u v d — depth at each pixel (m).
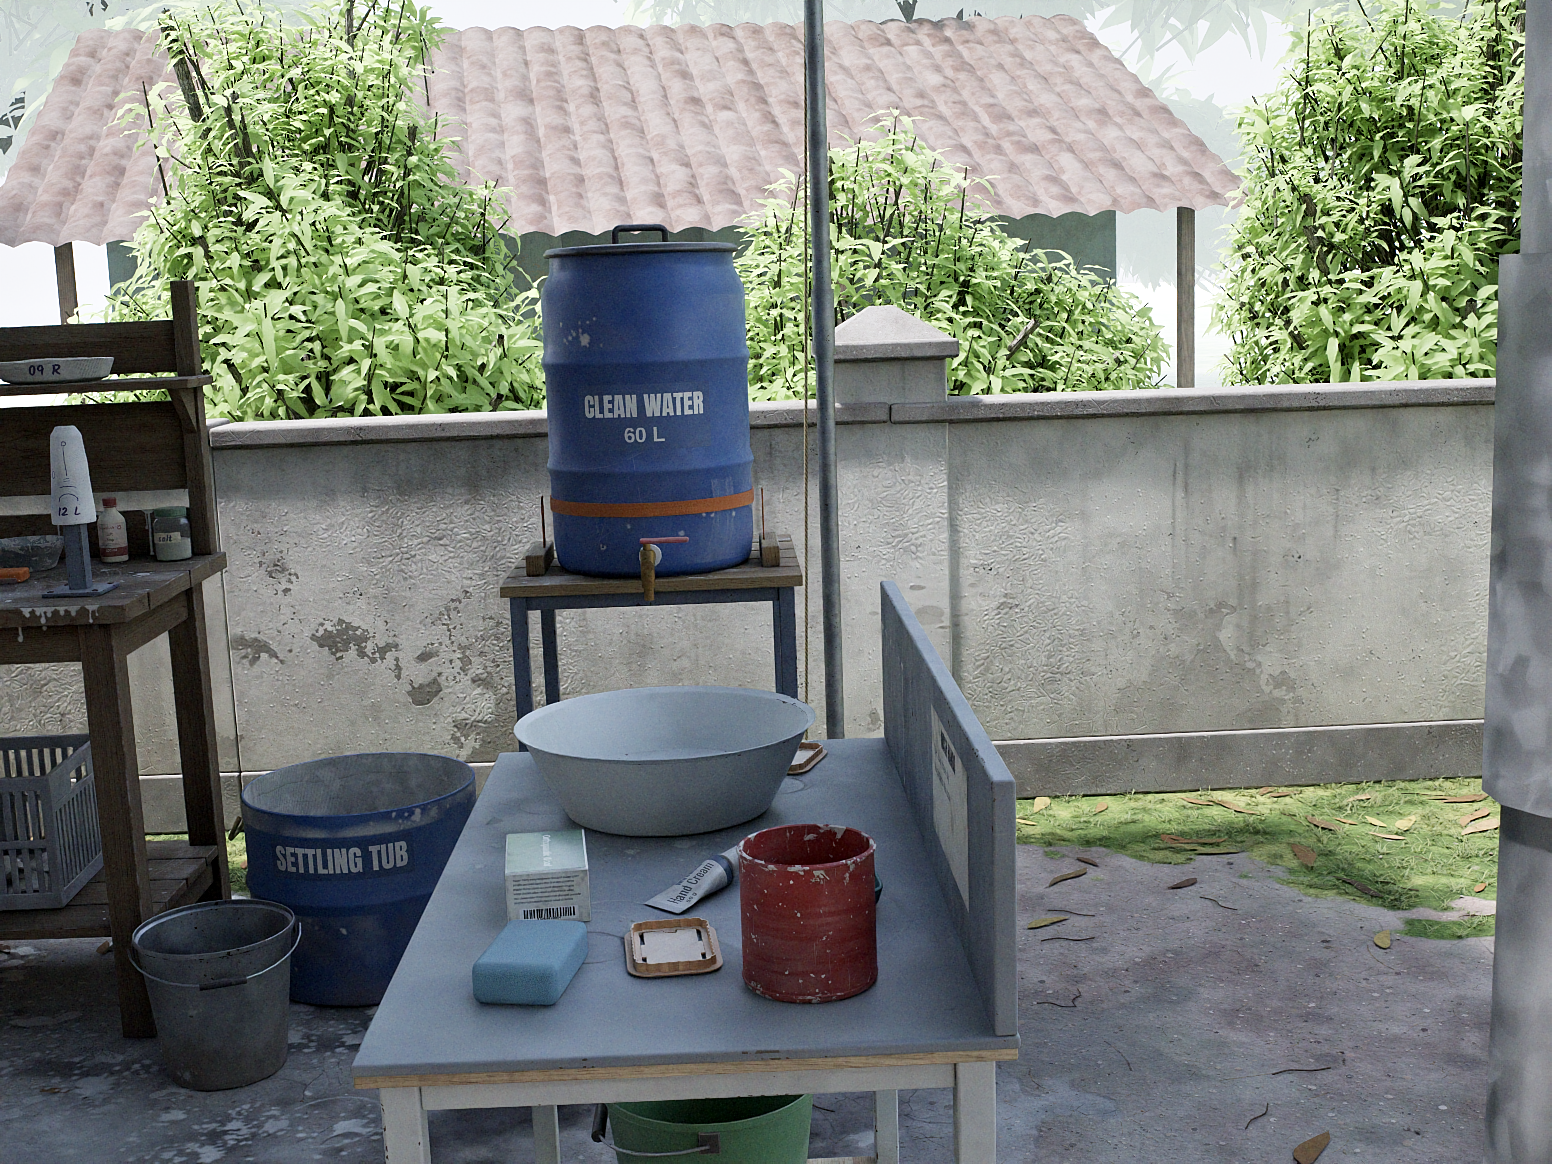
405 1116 1.312
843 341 4.400
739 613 4.529
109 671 3.163
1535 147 0.420
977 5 17.227
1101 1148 2.744
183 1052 3.035
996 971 1.290
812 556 4.510
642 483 3.191
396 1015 1.377
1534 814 0.440
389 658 4.524
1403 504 4.534
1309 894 3.838
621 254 3.140
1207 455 4.498
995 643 4.566
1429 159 6.267
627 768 1.750
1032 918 3.762
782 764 1.836
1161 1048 3.096
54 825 3.333
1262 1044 3.094
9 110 18.712
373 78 6.588
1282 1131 2.772
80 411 3.656
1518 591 0.432
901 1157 2.741
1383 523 4.542
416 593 4.497
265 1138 2.872
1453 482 4.528
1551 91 0.412
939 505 4.491
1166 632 4.575
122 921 3.244
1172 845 4.193
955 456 4.480
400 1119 1.312
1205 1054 3.064
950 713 1.494
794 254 6.516
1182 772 4.629
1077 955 3.544
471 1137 2.843
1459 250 5.806
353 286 5.839
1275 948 3.536
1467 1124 2.765
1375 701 4.623
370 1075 1.288
